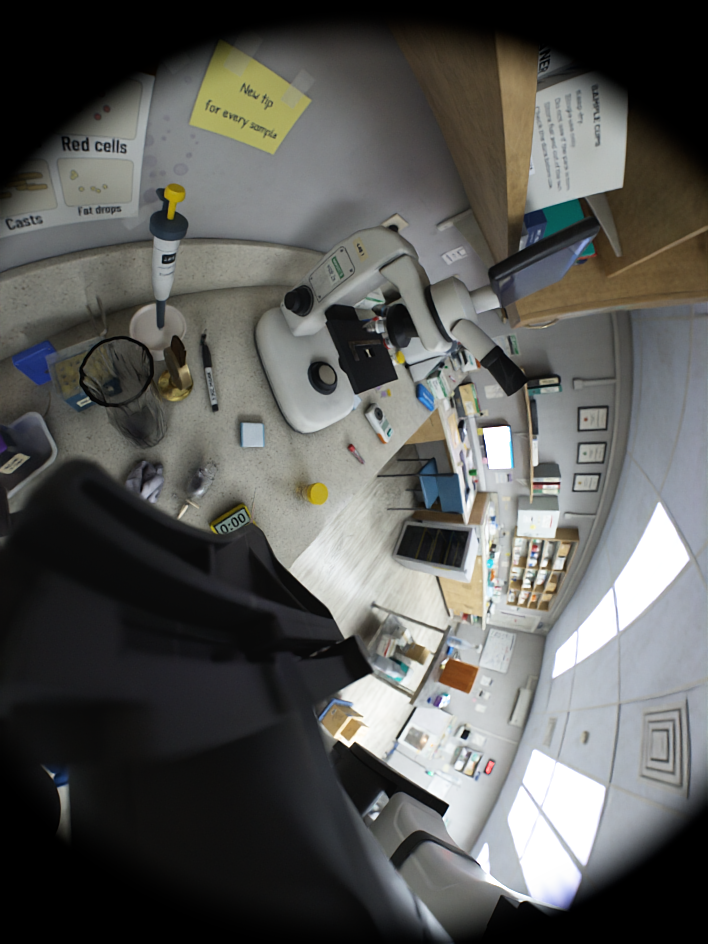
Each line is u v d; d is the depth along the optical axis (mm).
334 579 1695
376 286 263
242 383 353
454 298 184
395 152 100
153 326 174
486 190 84
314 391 409
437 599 3560
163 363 234
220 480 331
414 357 771
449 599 3567
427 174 144
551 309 374
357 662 56
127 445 205
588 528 1820
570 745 680
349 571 1832
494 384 1752
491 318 1387
